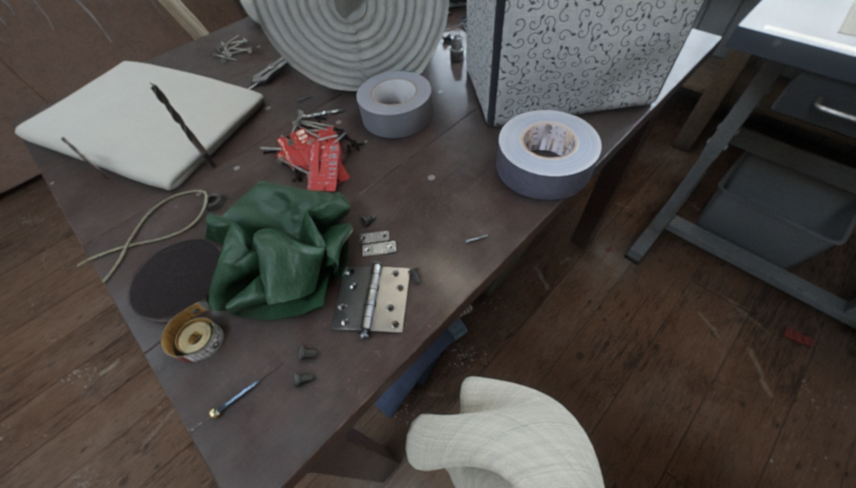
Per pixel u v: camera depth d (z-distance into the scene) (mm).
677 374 1078
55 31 1515
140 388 1154
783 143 1121
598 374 1091
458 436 293
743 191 1391
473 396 395
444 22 628
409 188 570
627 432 1001
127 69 787
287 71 790
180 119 546
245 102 689
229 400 398
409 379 947
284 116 697
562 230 1397
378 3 592
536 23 501
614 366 1101
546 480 222
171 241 539
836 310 1109
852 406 1002
